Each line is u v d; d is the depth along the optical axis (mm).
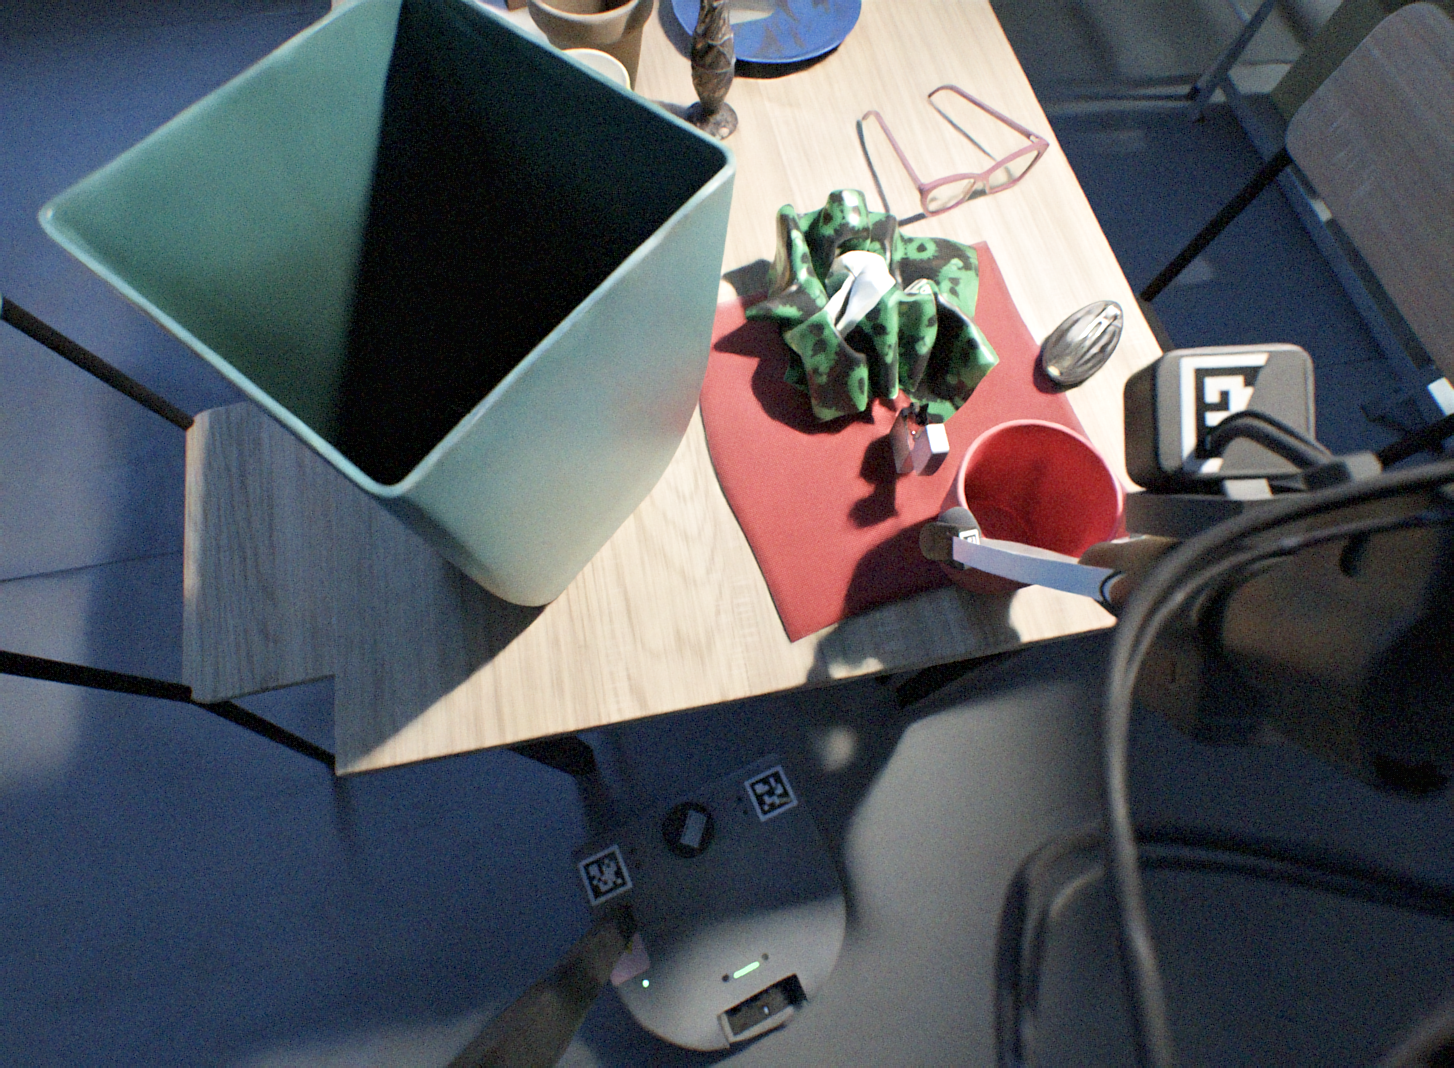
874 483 549
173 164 293
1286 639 193
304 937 1081
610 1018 1055
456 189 414
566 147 348
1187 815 1179
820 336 522
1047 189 667
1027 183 669
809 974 941
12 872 1102
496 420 250
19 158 1620
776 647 503
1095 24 1887
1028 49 1845
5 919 1079
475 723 479
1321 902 1137
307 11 1823
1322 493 174
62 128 1656
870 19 746
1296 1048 1064
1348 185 723
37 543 1294
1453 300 656
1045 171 675
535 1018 409
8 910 1084
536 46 308
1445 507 163
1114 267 635
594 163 344
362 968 1069
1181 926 1119
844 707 1227
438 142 387
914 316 524
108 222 286
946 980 1084
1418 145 663
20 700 1194
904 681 1246
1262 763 1212
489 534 301
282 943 1078
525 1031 384
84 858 1112
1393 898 139
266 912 1092
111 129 1659
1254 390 243
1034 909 1122
